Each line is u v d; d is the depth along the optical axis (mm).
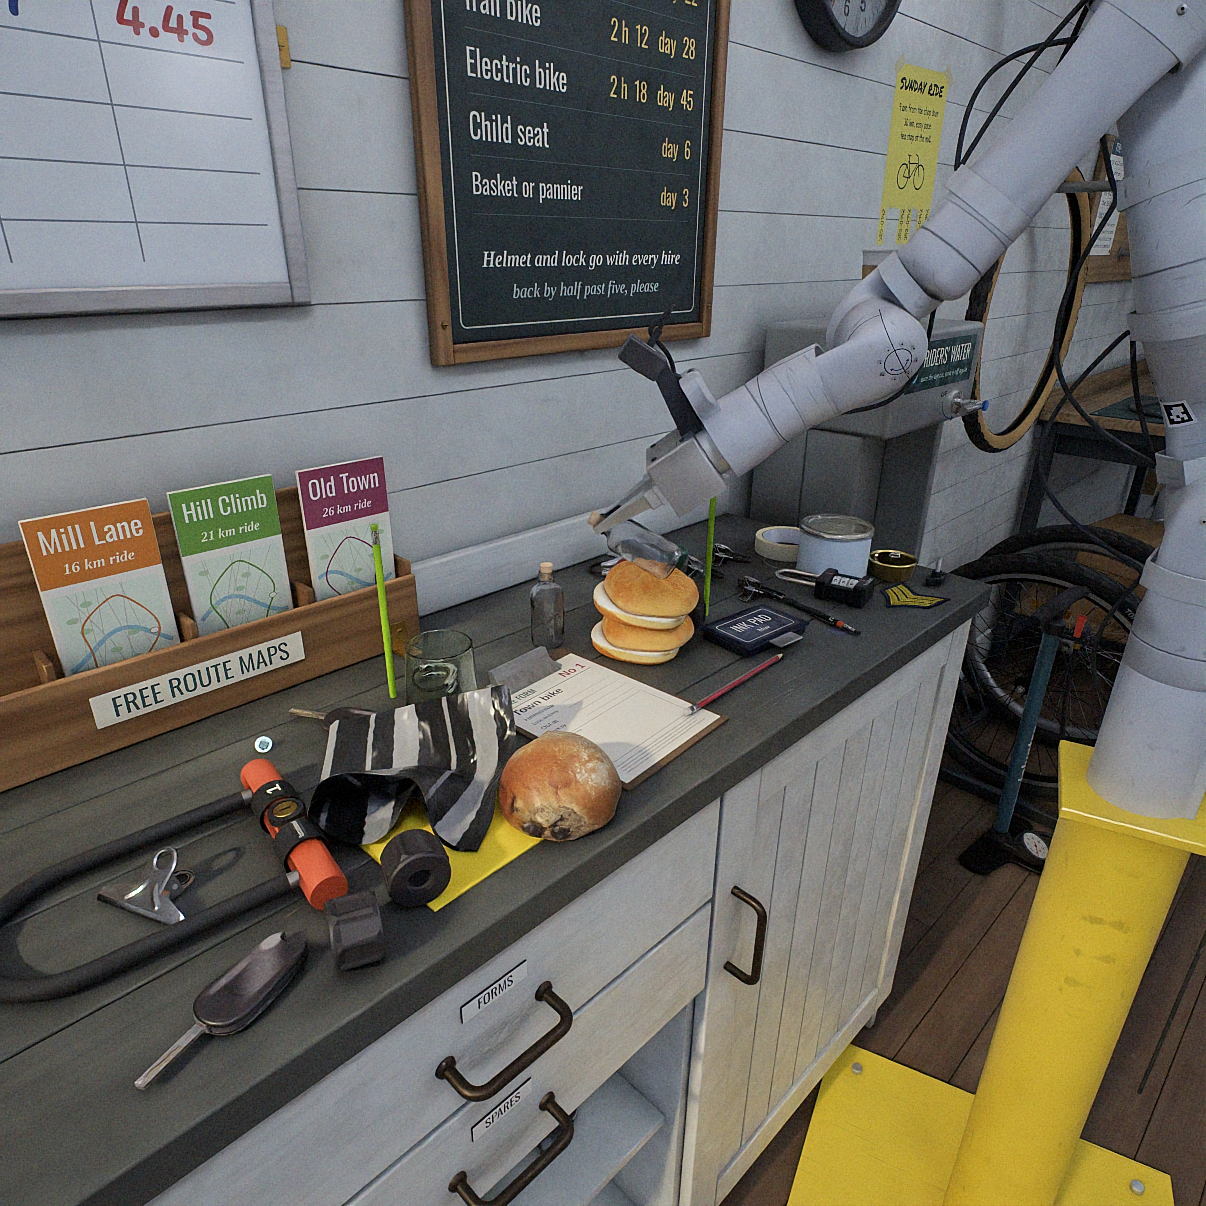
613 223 1068
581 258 1047
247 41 710
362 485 878
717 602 1082
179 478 793
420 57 816
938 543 2252
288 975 516
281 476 865
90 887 597
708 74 1108
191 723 800
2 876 606
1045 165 639
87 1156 421
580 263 1049
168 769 731
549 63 930
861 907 1213
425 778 657
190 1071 464
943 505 2196
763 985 1023
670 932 795
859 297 745
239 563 815
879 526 1610
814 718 848
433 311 915
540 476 1127
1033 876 1879
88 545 710
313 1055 484
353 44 787
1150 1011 1548
